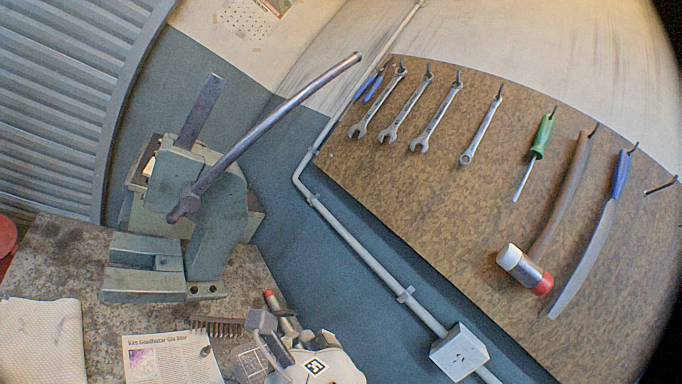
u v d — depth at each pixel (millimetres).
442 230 287
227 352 260
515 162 225
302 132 678
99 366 91
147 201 203
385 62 473
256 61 796
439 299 275
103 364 98
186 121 207
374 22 610
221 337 283
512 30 260
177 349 205
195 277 336
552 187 171
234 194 293
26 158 245
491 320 199
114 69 413
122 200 702
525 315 147
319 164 526
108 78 411
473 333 210
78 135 412
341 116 576
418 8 482
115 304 186
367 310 356
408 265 337
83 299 143
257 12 650
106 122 464
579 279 95
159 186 206
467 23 353
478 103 288
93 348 103
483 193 255
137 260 278
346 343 353
